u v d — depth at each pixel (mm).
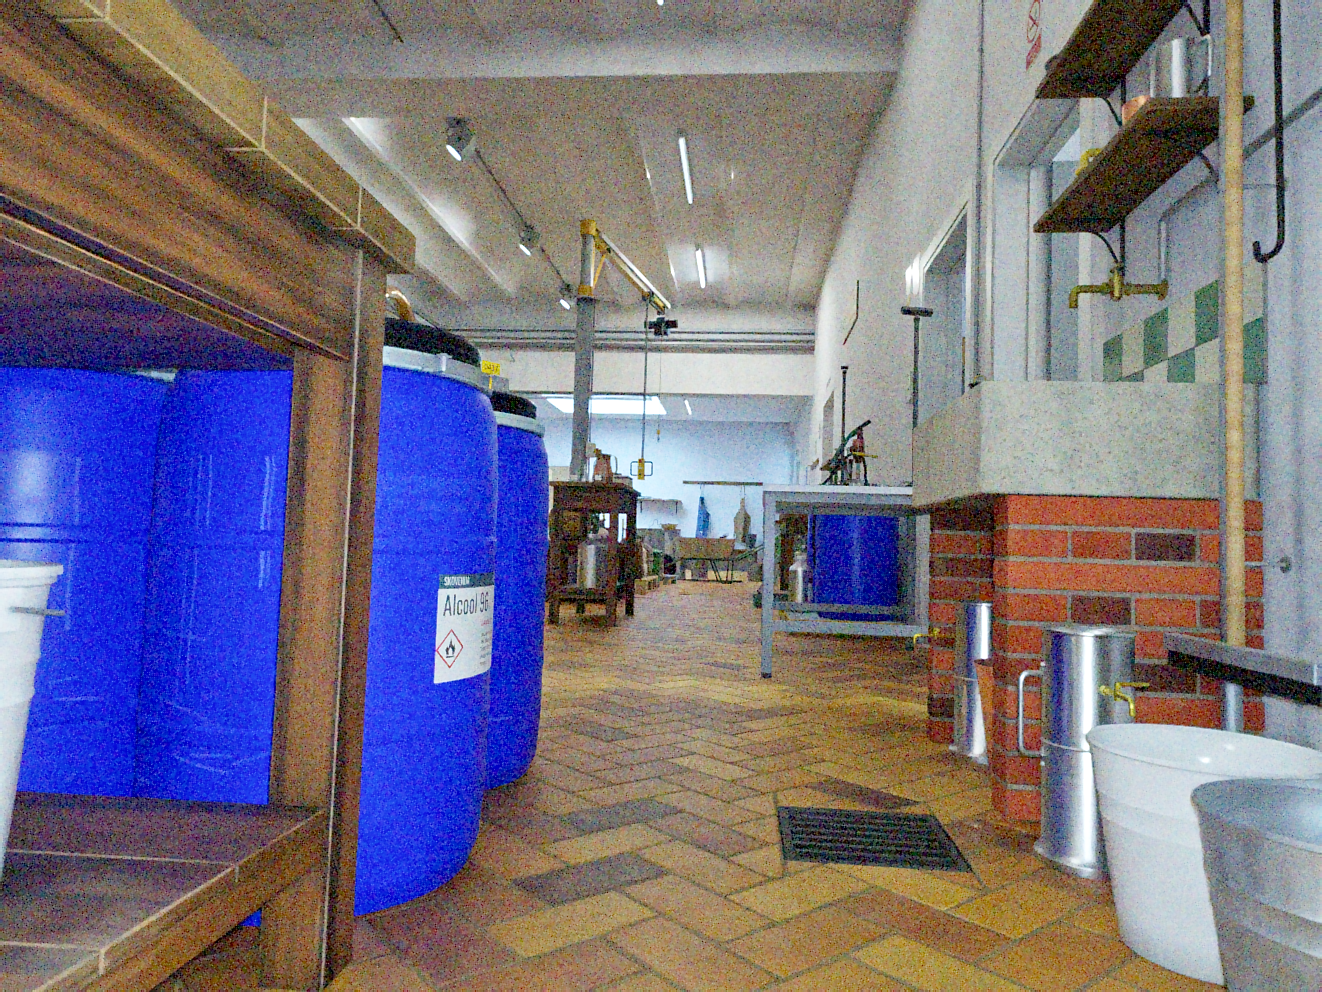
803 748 2223
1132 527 1696
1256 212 1735
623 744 2203
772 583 3412
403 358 1209
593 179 8909
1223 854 858
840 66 6132
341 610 996
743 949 1107
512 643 1783
